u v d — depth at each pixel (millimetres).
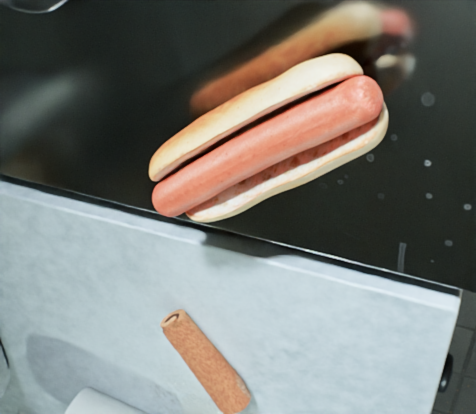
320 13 329
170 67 375
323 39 336
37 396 632
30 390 630
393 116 348
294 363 485
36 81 413
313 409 508
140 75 385
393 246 396
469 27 310
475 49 315
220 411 548
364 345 451
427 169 359
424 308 415
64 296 529
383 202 381
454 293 417
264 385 511
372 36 327
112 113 408
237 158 349
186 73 374
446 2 307
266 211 412
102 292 511
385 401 476
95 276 502
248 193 369
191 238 451
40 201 477
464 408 1872
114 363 560
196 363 487
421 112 342
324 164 338
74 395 610
